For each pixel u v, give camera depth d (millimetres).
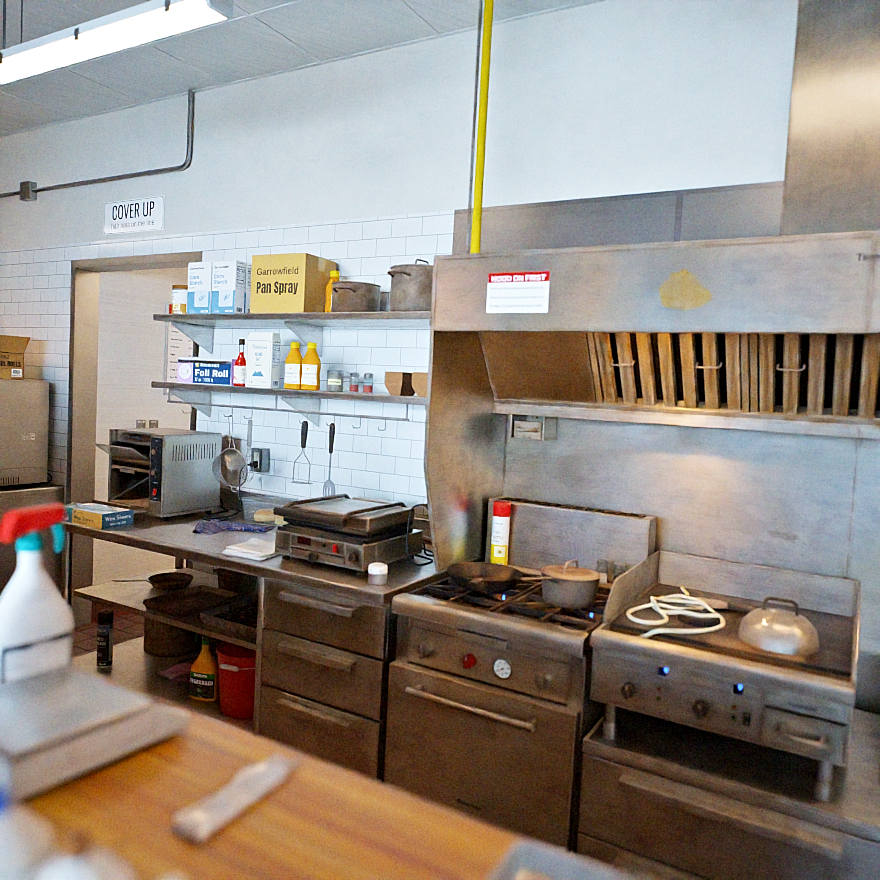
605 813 1928
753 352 2199
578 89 2730
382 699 2318
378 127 3184
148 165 3936
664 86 2573
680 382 2425
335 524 2415
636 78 2621
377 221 3200
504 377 2697
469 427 2624
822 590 2265
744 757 1916
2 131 4529
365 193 3228
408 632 2256
